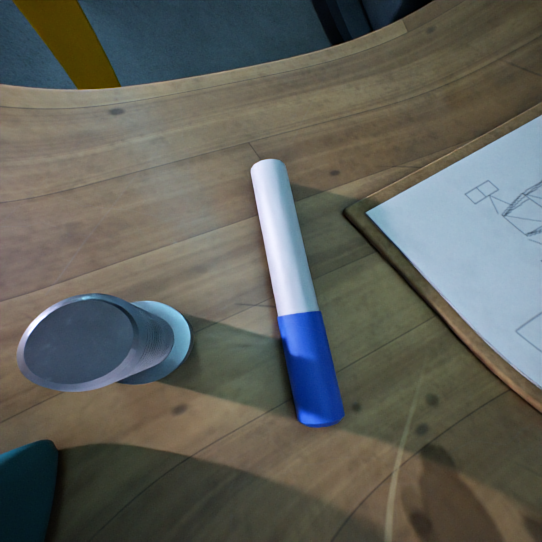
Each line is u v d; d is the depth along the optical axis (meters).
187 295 0.121
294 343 0.107
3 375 0.102
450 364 0.132
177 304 0.119
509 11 0.209
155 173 0.136
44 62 1.184
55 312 0.052
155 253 0.124
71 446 0.099
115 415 0.103
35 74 1.162
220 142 0.148
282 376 0.117
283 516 0.104
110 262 0.120
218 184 0.140
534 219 0.161
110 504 0.097
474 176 0.165
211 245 0.130
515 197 0.164
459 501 0.116
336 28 1.563
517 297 0.143
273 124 0.158
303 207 0.145
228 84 0.161
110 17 1.304
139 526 0.097
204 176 0.140
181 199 0.134
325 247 0.140
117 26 1.300
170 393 0.108
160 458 0.102
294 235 0.120
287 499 0.105
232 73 0.164
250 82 0.165
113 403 0.104
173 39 1.347
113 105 0.144
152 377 0.091
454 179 0.161
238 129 0.153
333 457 0.111
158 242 0.126
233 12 1.457
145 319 0.058
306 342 0.106
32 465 0.086
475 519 0.115
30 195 0.123
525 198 0.165
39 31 0.277
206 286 0.123
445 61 0.196
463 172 0.164
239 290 0.125
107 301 0.054
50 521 0.096
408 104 0.182
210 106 0.154
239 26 1.446
